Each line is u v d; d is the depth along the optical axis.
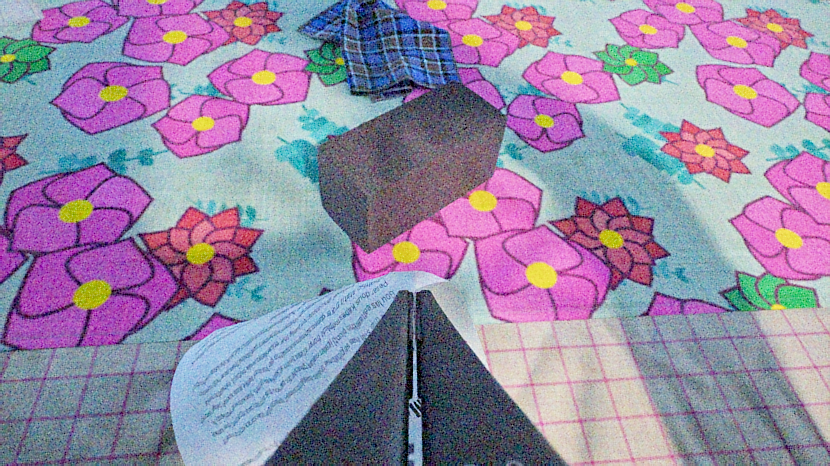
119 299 0.375
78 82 0.518
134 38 0.569
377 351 0.126
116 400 0.333
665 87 0.582
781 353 0.387
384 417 0.098
